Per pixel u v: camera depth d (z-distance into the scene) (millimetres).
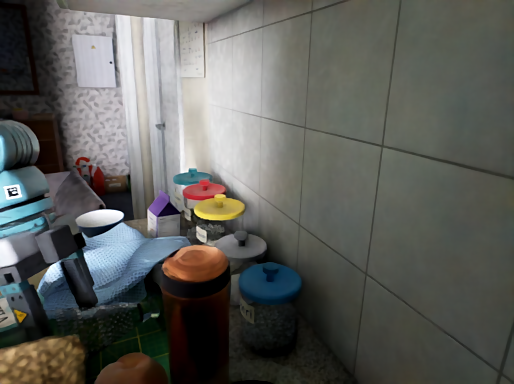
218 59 790
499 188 245
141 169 2151
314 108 450
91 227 739
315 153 459
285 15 495
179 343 357
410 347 338
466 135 264
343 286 430
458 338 287
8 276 373
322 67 425
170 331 361
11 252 360
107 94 3754
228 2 614
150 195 2237
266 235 637
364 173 374
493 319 258
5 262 362
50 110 3569
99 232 752
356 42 365
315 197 469
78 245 439
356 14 361
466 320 279
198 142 1070
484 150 252
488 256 257
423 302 317
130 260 587
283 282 467
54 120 3447
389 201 344
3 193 369
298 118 490
